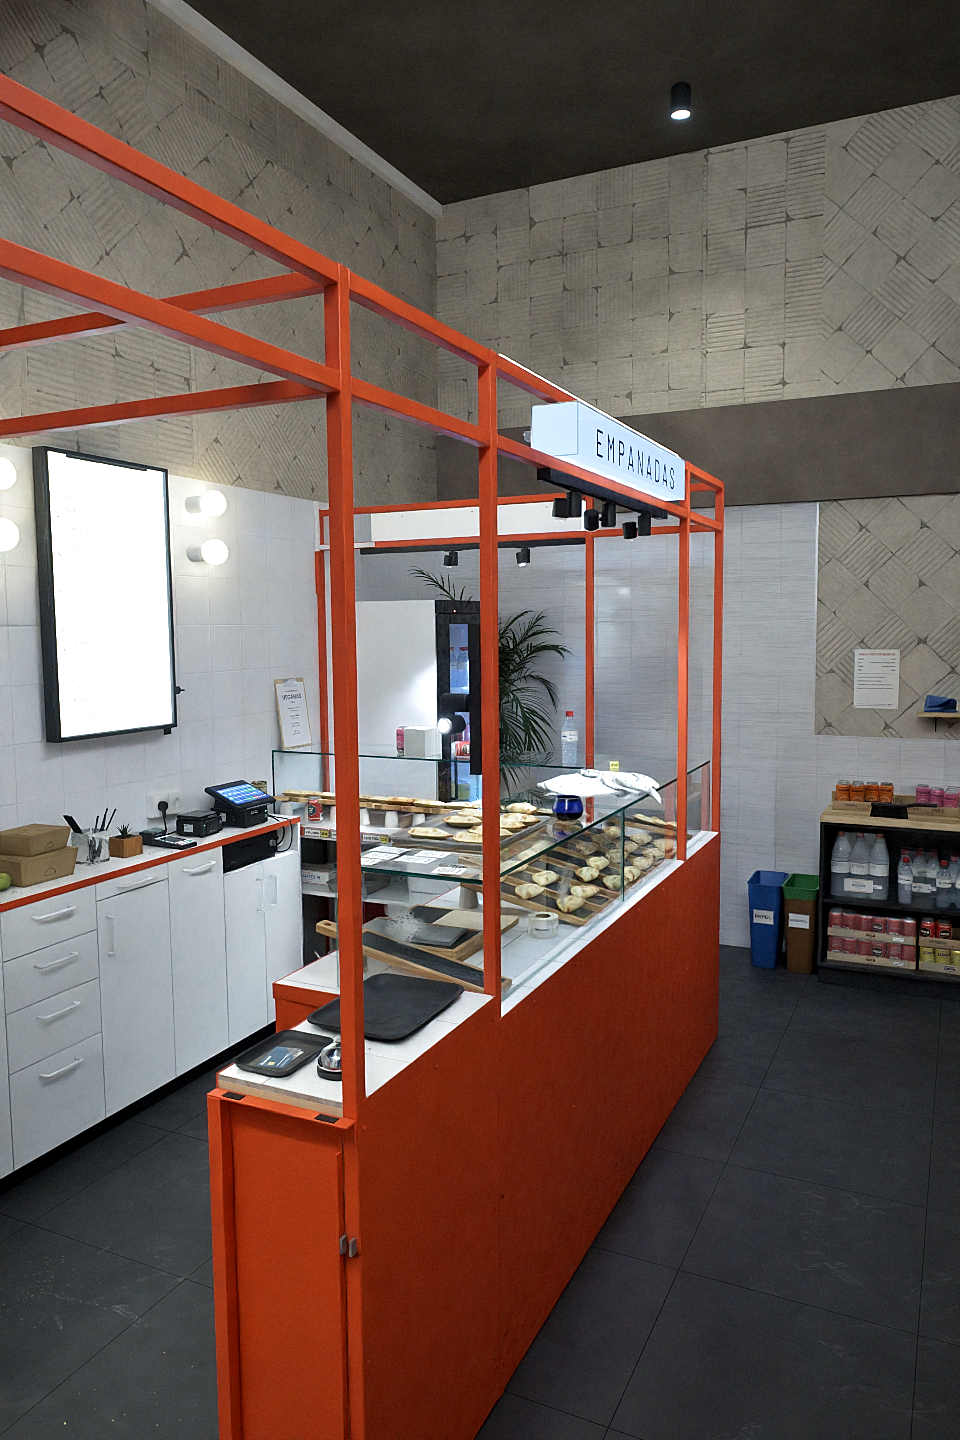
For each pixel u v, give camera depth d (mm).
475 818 2765
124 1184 3199
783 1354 2429
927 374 4853
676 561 5459
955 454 4799
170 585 3913
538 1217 2473
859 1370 2374
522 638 5892
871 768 5118
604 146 5169
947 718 4945
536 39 4218
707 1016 4096
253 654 4523
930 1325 2524
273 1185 1799
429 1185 1948
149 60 3851
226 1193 1822
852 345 4986
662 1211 3024
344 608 1629
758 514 5251
